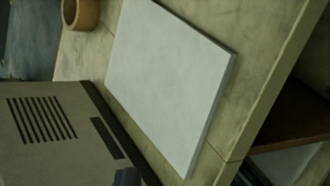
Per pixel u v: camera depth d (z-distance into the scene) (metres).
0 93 0.713
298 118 0.711
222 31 0.518
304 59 0.872
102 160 0.645
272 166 0.940
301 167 0.873
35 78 4.146
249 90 0.482
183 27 0.566
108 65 0.762
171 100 0.596
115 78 0.741
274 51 0.449
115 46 0.737
